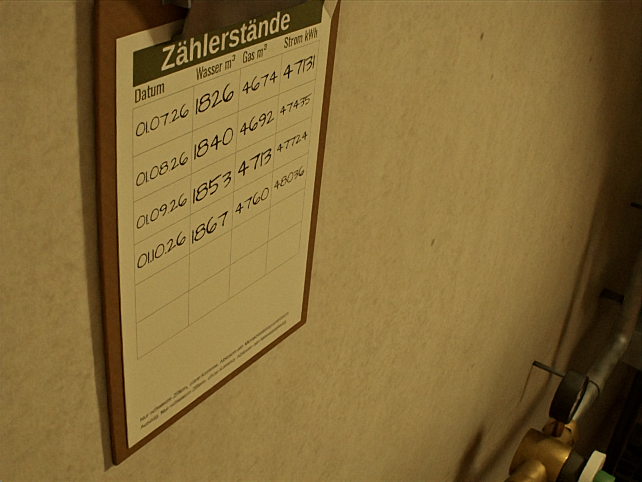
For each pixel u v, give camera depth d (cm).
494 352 99.1
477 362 94.2
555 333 127.1
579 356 156.2
